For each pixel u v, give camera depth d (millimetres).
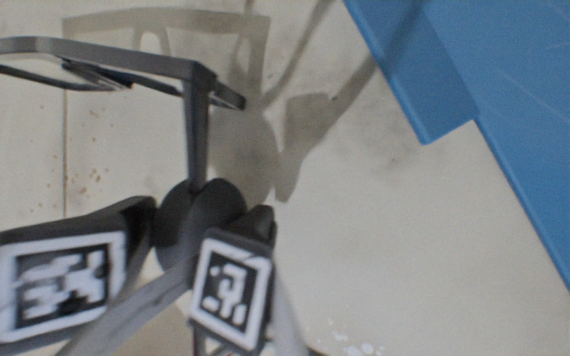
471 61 72
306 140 97
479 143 78
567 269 71
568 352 78
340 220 96
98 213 51
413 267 90
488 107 73
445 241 85
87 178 142
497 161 75
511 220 78
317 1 89
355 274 97
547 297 78
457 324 87
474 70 72
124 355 152
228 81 105
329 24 89
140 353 147
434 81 70
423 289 90
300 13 91
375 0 69
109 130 131
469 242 83
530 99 69
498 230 80
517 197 75
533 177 71
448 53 74
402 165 87
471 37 72
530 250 78
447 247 85
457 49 73
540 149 70
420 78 68
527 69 69
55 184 153
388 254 92
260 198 107
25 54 78
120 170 132
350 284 98
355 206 94
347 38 87
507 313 82
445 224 85
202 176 67
